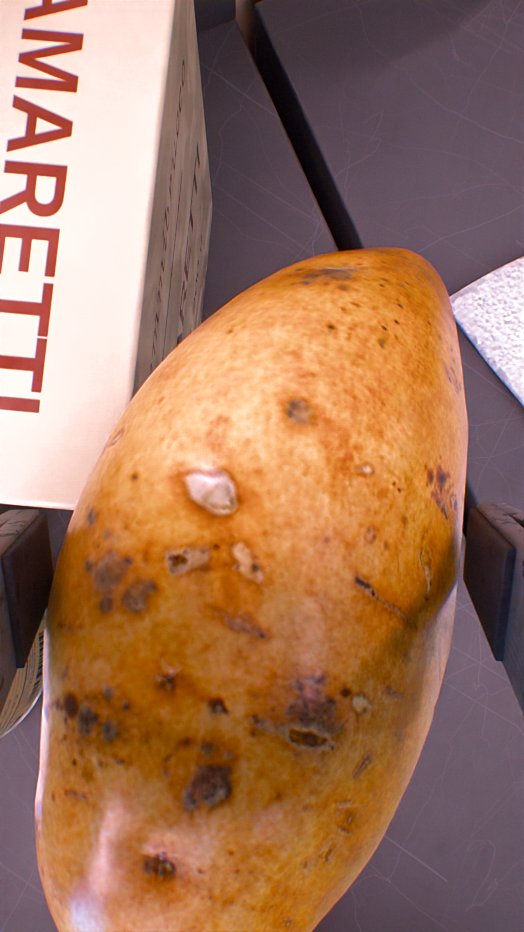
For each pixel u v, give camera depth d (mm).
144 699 84
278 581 84
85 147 154
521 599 87
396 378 95
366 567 87
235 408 89
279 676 83
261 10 319
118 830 82
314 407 89
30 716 298
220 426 89
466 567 106
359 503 88
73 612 90
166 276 187
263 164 315
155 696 84
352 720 85
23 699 271
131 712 84
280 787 82
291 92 320
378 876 297
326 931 295
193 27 192
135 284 153
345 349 94
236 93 317
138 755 83
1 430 150
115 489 92
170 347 209
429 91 319
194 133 218
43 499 150
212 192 314
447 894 297
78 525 96
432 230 315
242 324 98
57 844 86
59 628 92
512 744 302
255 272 312
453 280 314
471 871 298
